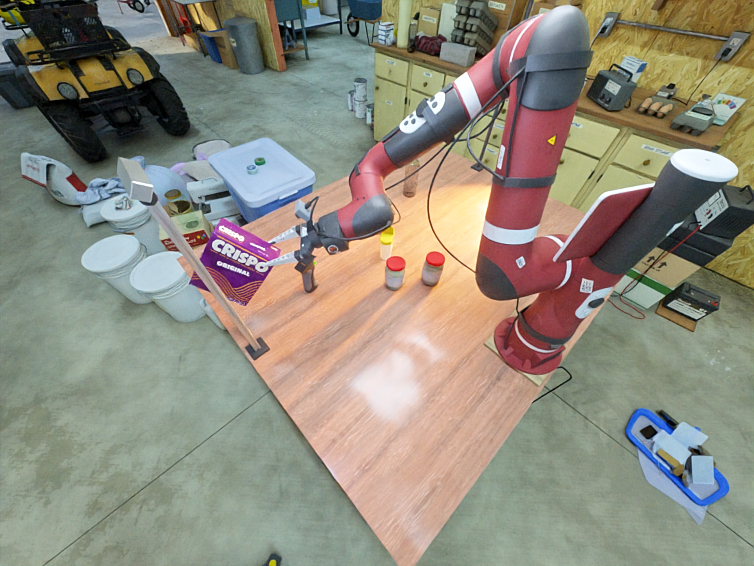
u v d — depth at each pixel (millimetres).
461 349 926
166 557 1192
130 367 1685
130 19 6974
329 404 822
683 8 1614
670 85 1703
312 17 5972
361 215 643
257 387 1617
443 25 2390
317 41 5858
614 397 1589
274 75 4653
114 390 1605
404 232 1261
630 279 1888
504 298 664
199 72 4728
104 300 1973
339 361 900
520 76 435
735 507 1298
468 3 1970
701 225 1521
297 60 5118
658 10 1679
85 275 2107
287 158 1708
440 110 592
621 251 543
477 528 1251
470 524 1259
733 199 1420
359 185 675
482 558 1193
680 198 444
